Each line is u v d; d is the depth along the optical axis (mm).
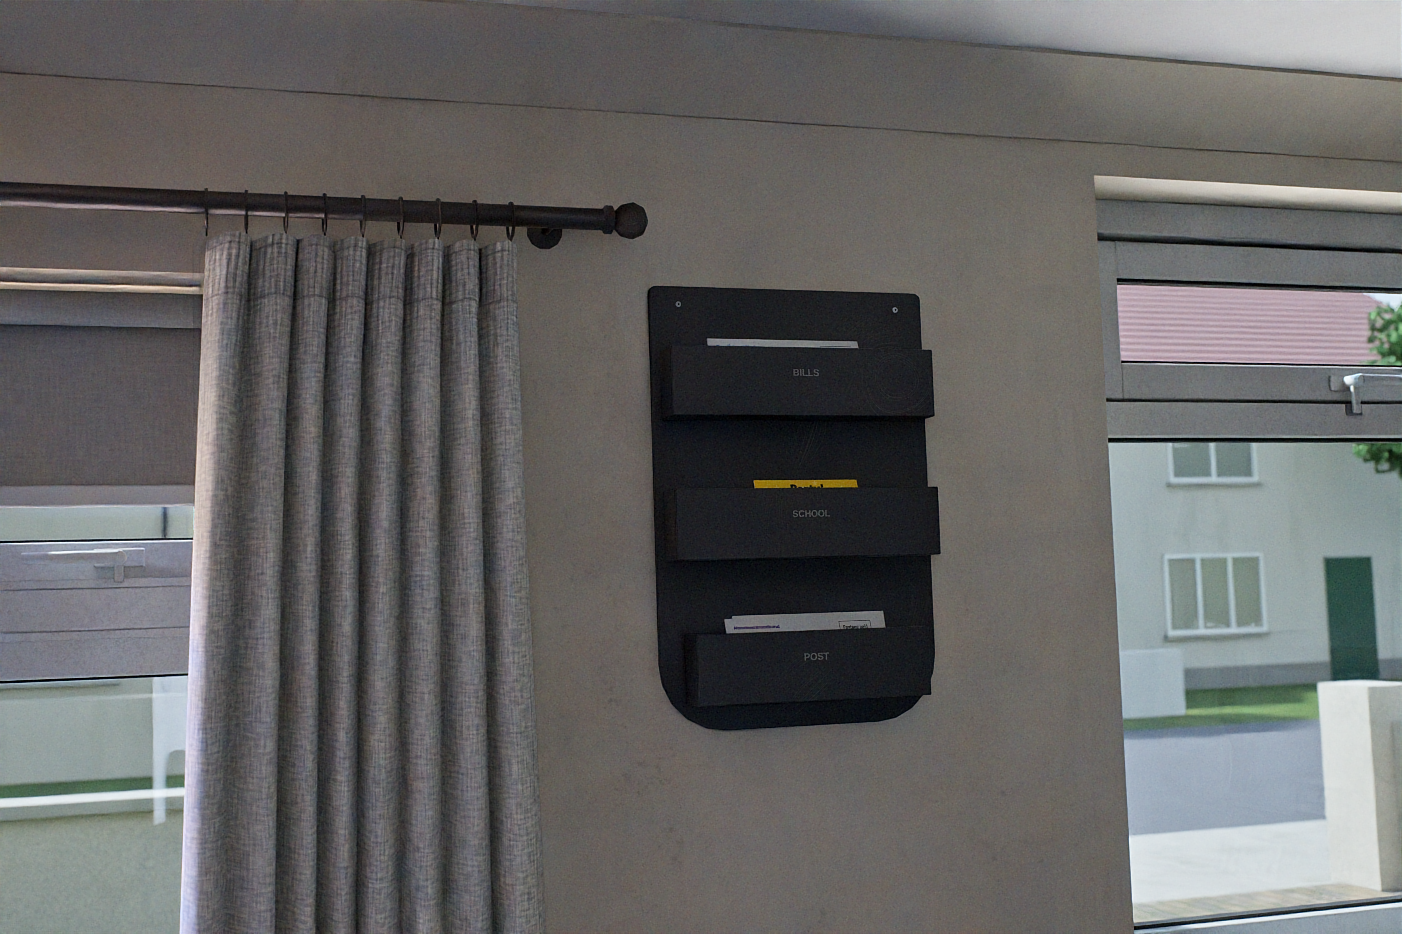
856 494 2136
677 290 2145
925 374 2182
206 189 1892
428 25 2016
